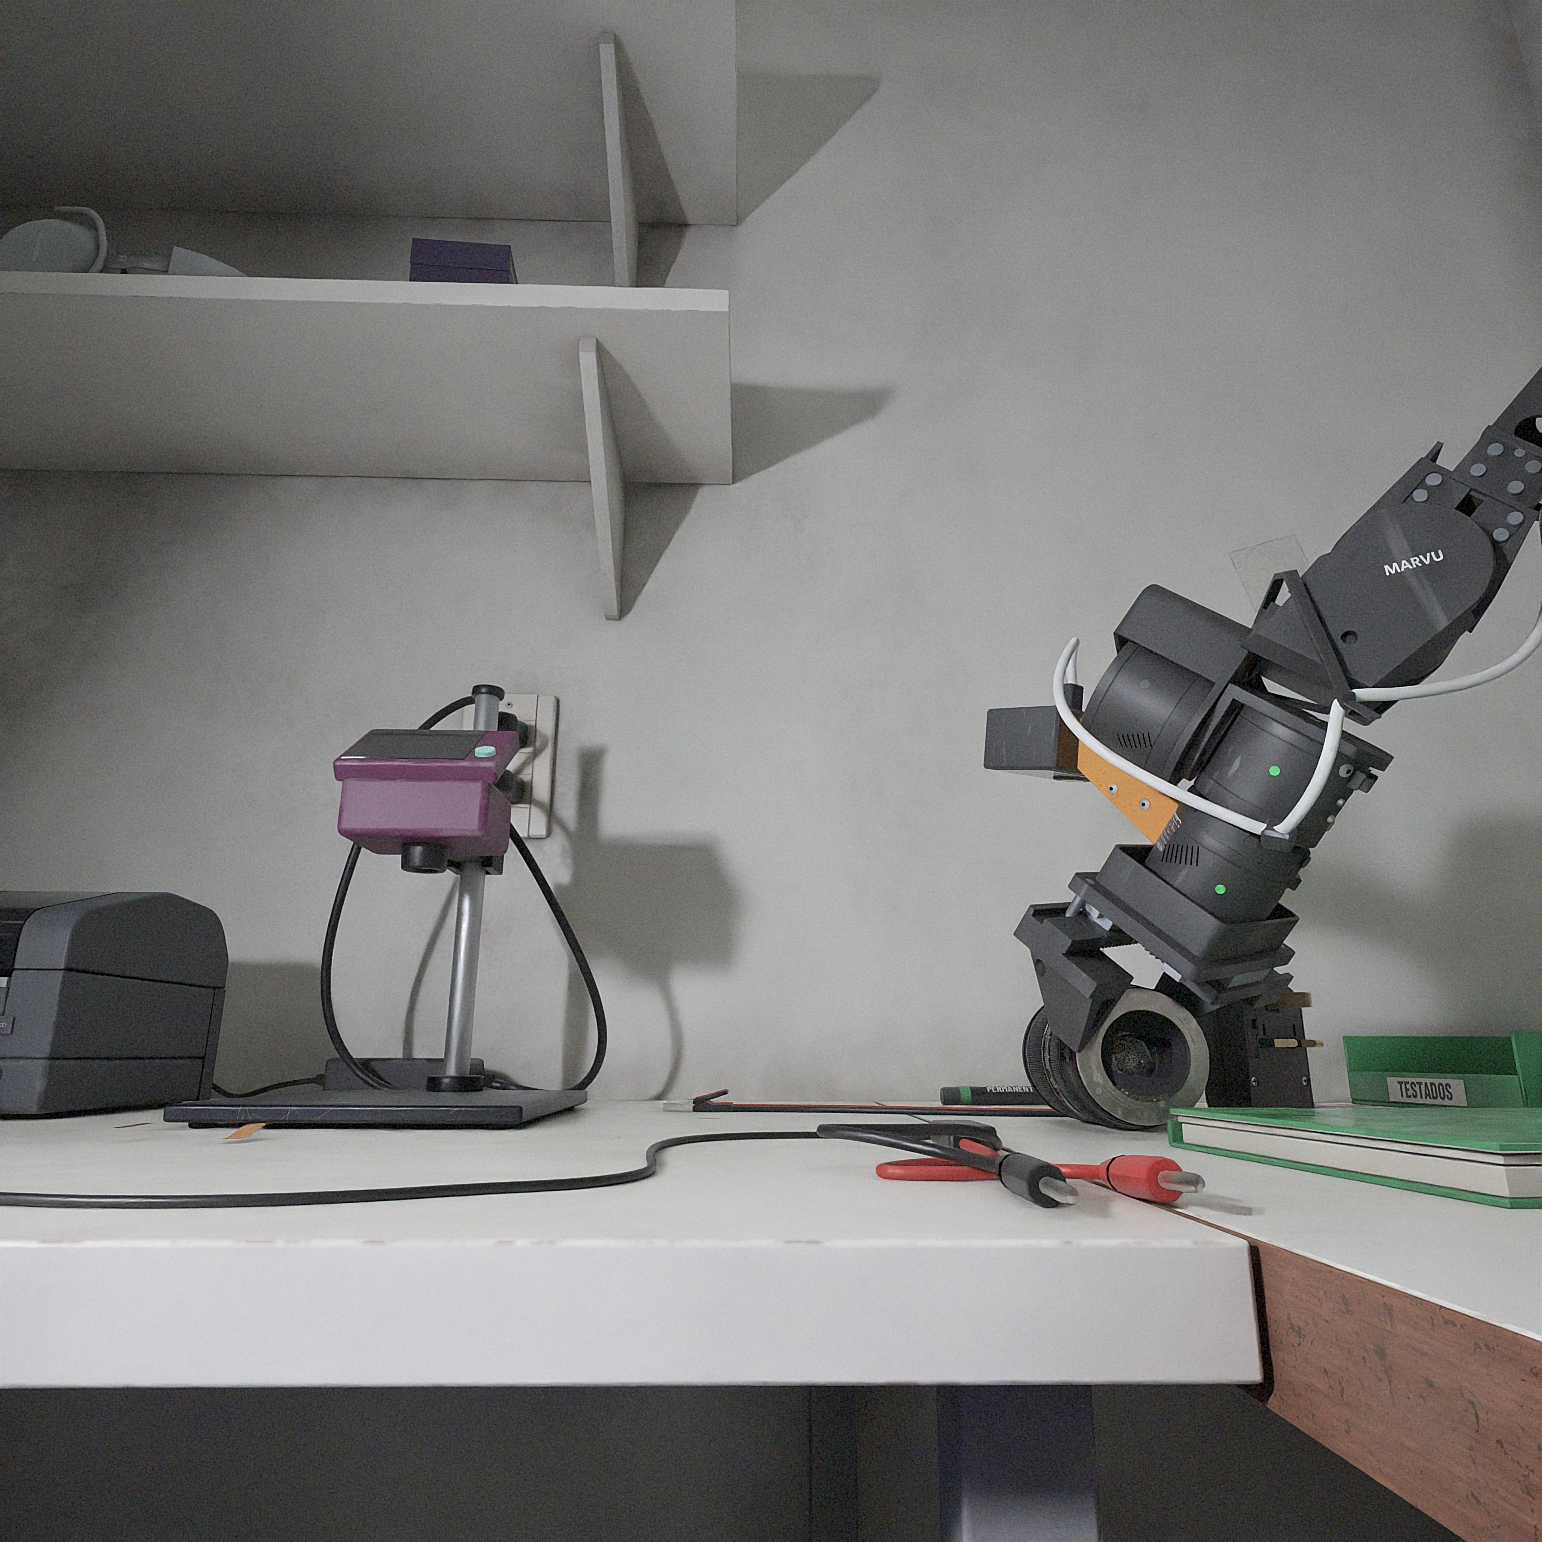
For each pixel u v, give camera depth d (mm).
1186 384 950
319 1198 233
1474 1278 162
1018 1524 216
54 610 858
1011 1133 458
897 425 930
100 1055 556
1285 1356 186
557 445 848
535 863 684
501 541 887
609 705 850
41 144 895
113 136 887
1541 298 989
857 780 839
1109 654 876
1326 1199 251
